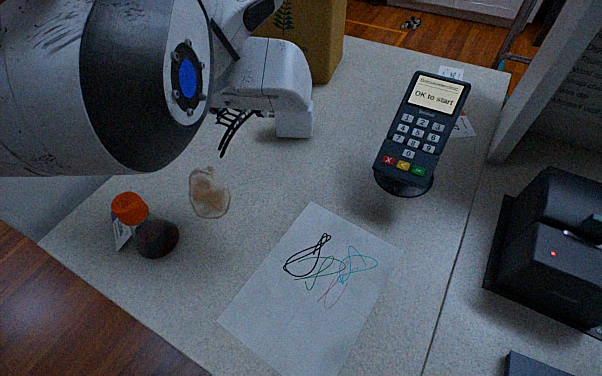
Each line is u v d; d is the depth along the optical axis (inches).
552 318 15.88
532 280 15.01
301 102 12.30
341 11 25.89
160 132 5.60
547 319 15.94
